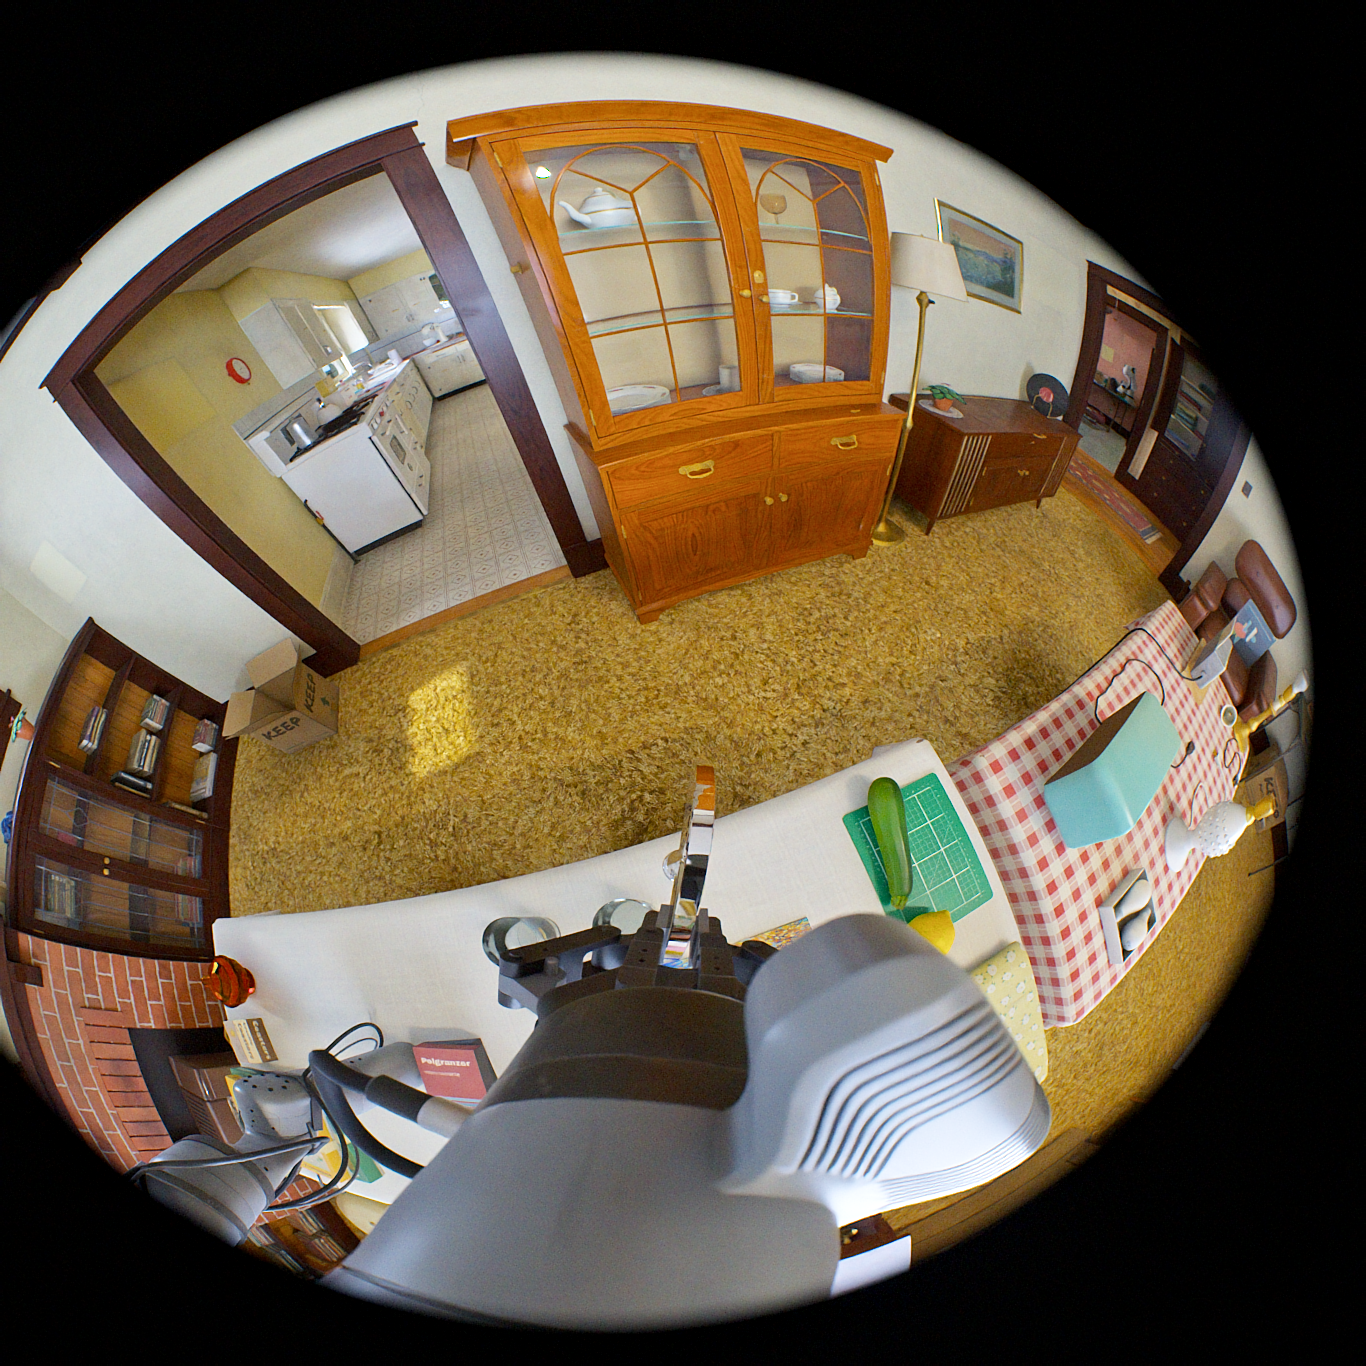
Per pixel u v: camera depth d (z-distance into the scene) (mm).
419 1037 452
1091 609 1166
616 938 156
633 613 1743
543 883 561
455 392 4697
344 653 1893
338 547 2433
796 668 1442
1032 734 470
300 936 574
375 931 561
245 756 1884
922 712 1231
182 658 1519
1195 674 300
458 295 731
